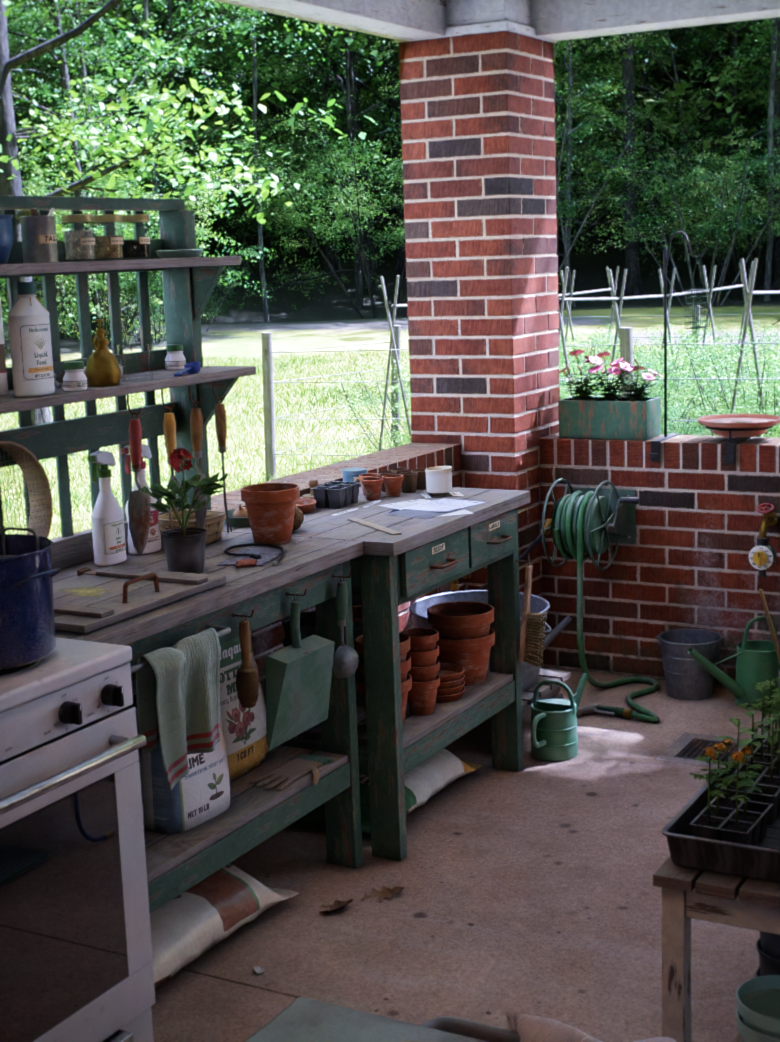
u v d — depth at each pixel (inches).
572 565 221.57
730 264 1886.68
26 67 1869.16
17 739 96.41
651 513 214.27
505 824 165.31
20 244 135.06
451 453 215.06
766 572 207.78
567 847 158.38
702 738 191.39
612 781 177.31
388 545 149.12
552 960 133.46
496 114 206.42
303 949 137.34
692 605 213.79
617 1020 122.75
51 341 140.16
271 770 148.98
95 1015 104.36
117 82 1733.83
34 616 99.75
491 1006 125.76
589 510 204.65
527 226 213.15
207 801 135.97
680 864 94.28
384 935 139.55
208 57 1811.98
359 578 152.98
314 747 159.28
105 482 142.21
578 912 142.86
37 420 588.55
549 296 221.20
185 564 136.74
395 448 215.02
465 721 168.41
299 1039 52.19
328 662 143.94
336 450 570.61
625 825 163.78
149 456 147.84
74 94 650.18
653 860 154.24
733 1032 120.23
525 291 213.72
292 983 131.00
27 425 137.96
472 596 203.41
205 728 124.67
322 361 1101.94
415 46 210.40
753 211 1622.58
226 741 144.42
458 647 173.42
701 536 211.27
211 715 125.05
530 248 214.37
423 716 164.45
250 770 149.20
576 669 224.28
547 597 224.45
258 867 156.14
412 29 200.49
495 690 175.40
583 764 183.48
